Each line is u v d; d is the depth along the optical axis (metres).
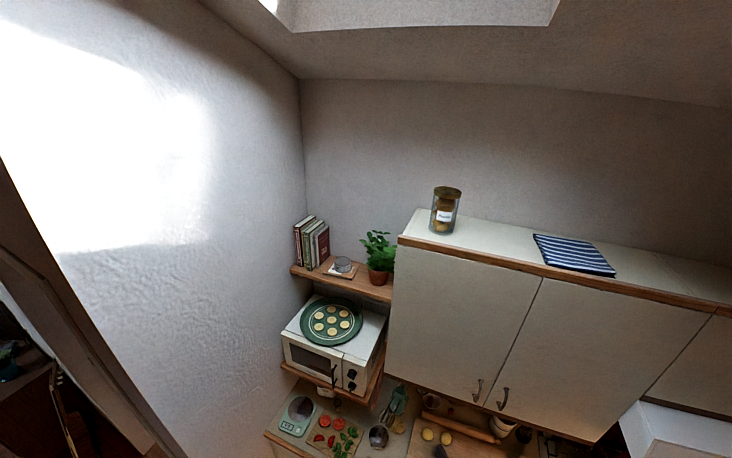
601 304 0.662
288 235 1.217
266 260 1.100
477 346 0.878
